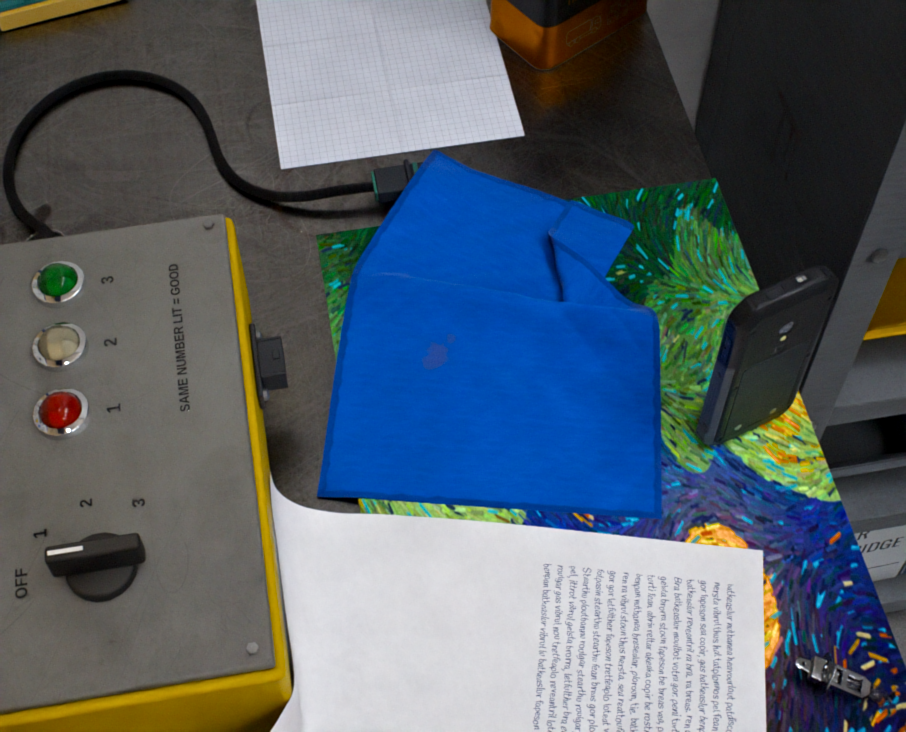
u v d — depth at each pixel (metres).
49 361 0.702
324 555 0.745
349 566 0.742
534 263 0.857
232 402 0.693
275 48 0.975
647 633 0.717
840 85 0.981
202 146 0.923
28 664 0.615
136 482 0.667
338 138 0.925
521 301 0.818
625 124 0.929
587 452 0.779
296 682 0.665
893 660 0.707
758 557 0.741
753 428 0.779
